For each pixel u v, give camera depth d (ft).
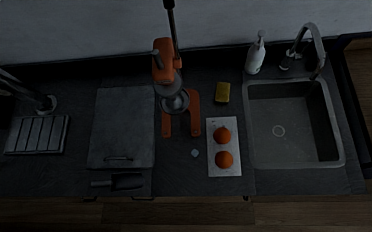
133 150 3.087
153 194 2.901
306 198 5.305
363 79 3.065
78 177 3.116
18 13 2.639
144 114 3.258
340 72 3.389
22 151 3.328
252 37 3.074
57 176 3.162
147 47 3.270
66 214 5.926
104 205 5.879
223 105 3.207
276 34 3.017
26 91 3.086
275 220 5.230
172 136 3.145
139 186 2.924
